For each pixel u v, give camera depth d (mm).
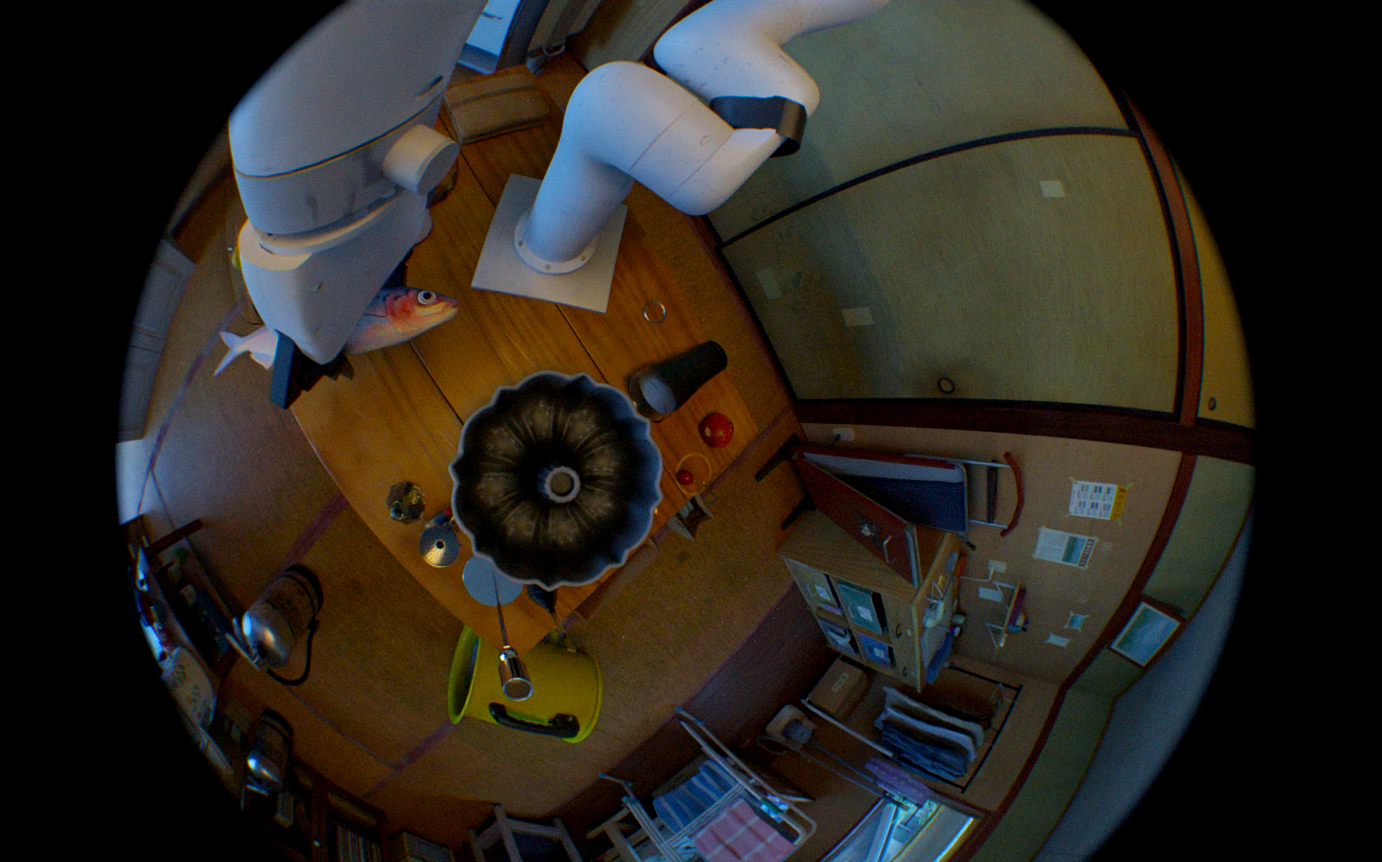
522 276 417
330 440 302
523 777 1095
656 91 170
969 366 926
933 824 962
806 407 1662
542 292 436
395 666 837
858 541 1417
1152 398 357
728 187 237
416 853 534
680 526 1103
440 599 397
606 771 1335
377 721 752
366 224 64
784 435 1729
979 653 1695
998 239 592
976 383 939
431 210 332
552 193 286
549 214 318
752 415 1603
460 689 828
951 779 1096
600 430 498
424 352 367
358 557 788
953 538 1280
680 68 177
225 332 86
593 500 511
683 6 502
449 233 356
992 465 919
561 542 482
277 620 393
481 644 740
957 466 977
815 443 1803
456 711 717
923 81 405
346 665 717
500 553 392
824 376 1478
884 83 488
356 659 747
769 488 1704
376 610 816
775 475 1719
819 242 1054
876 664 1879
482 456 414
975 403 984
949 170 561
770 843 785
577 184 261
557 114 392
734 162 218
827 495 1473
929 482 1114
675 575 1456
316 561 690
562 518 487
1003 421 905
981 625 1551
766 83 175
